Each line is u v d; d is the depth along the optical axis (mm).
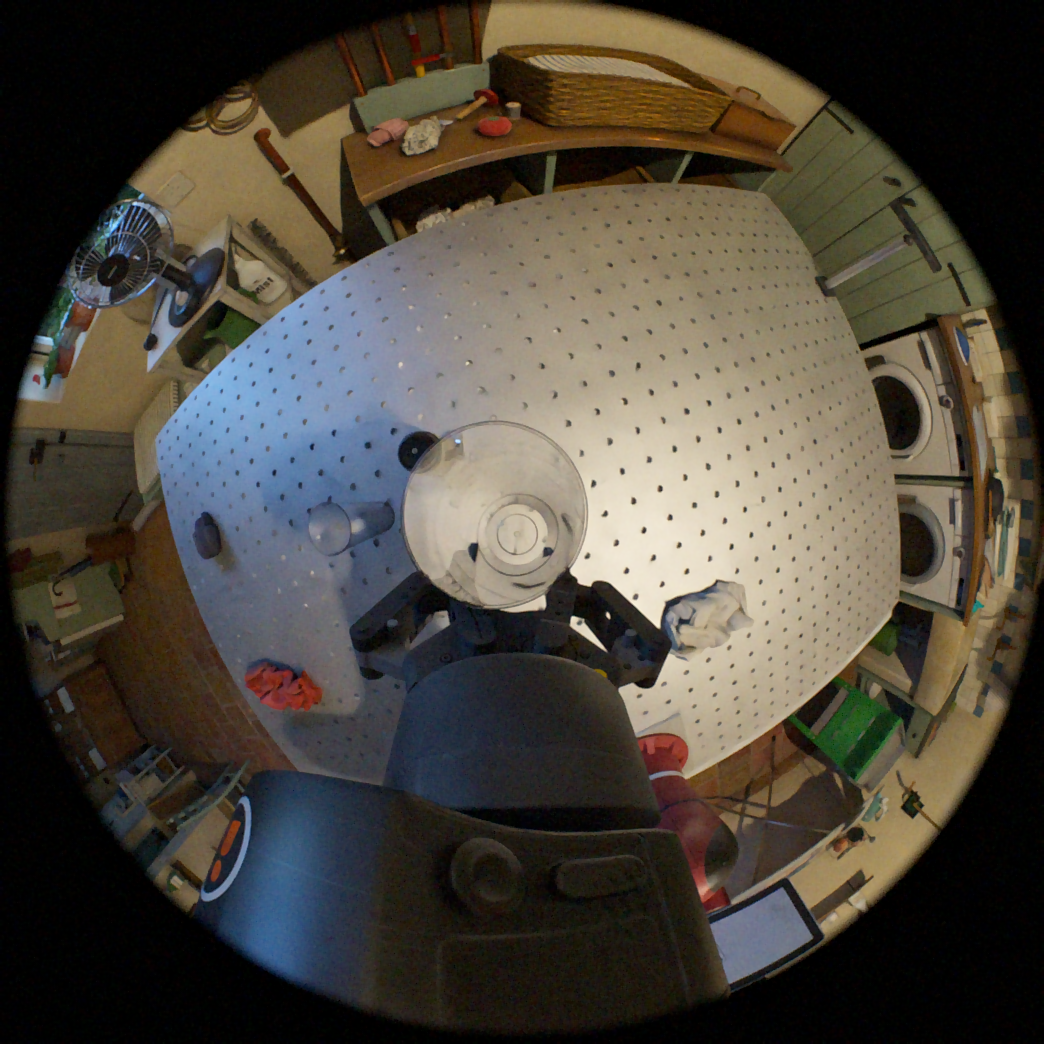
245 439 486
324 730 543
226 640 522
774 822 883
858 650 560
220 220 333
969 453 373
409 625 144
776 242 451
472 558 187
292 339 466
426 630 521
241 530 499
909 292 380
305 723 542
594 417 493
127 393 534
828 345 478
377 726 541
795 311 471
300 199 453
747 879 727
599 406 491
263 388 474
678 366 486
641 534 511
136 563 1205
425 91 246
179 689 1302
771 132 242
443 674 81
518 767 52
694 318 476
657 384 488
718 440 498
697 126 295
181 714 1329
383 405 497
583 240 459
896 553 533
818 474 507
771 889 142
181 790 1098
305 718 541
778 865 691
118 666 1303
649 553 514
